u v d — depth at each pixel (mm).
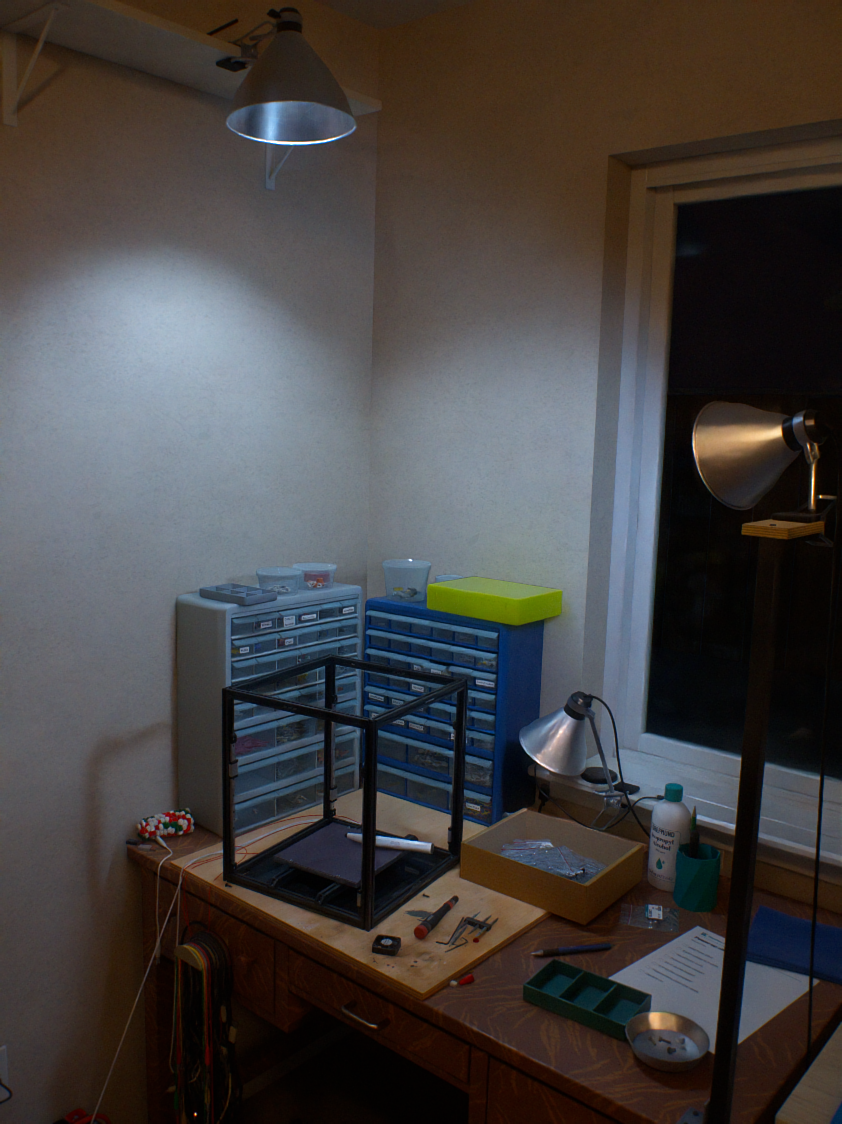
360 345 2247
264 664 1963
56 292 1668
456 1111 2211
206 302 1908
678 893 1686
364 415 2284
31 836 1750
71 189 1665
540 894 1638
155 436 1855
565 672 2012
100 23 1519
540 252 1958
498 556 2096
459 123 2057
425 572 2234
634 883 1729
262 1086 2262
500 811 1964
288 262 2055
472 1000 1393
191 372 1901
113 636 1835
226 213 1919
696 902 1663
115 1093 1954
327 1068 2349
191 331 1890
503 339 2036
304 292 2099
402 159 2166
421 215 2146
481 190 2037
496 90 1989
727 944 1091
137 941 1956
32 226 1621
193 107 1831
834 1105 1161
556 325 1950
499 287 2030
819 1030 1336
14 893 1736
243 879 1683
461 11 2026
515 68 1955
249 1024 2224
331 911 1587
